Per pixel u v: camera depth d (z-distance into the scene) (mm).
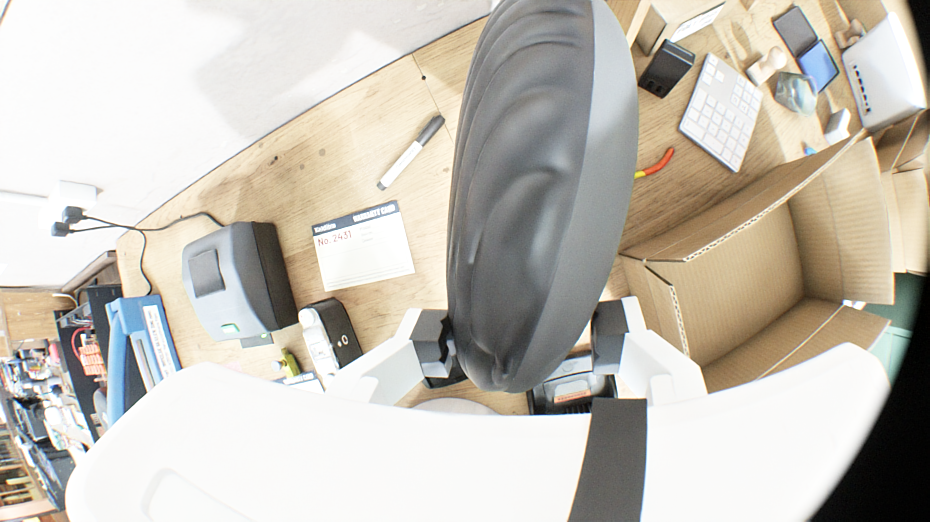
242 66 461
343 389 87
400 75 572
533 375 78
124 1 273
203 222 677
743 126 368
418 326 108
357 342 526
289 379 559
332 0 414
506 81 80
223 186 669
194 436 65
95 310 751
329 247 567
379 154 564
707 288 366
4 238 506
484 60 93
